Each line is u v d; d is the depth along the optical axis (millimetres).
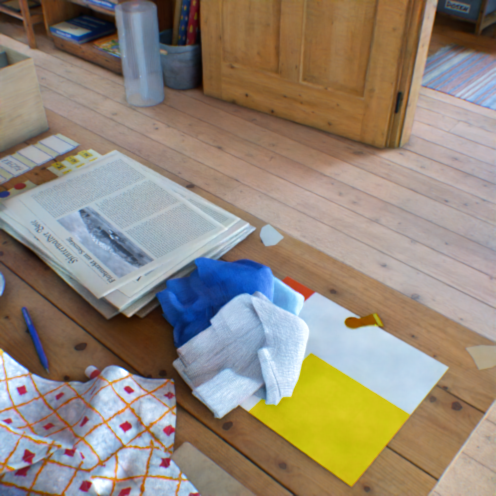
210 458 779
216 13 2896
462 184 2594
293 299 967
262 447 792
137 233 1093
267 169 2682
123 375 846
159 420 809
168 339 936
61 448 727
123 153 1359
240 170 2676
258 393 854
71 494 677
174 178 1281
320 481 754
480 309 2019
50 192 1192
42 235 1088
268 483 752
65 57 3657
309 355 909
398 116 2712
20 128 1377
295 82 2868
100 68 3525
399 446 791
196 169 2683
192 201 1169
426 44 2551
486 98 3219
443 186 2582
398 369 888
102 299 985
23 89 1338
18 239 1099
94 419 774
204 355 886
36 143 1395
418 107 3144
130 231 1097
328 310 982
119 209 1149
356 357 906
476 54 3685
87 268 1020
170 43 3339
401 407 837
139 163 1276
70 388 848
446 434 804
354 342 929
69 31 3584
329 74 2744
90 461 729
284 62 2839
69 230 1100
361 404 841
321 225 2372
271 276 980
